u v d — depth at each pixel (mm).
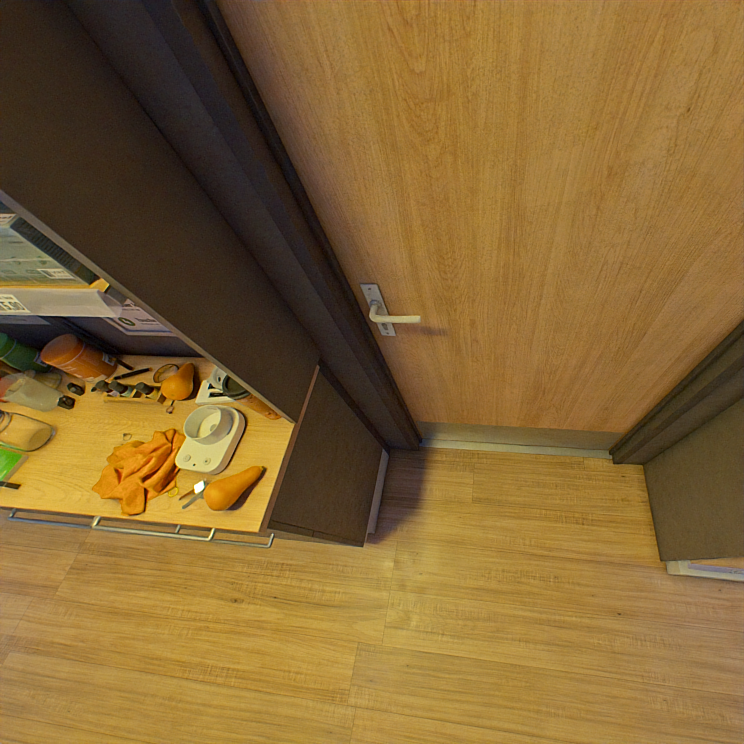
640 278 713
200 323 566
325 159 560
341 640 1364
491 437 1634
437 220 639
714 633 1276
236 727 1261
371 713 1248
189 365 952
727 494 1023
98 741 1275
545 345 949
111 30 396
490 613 1366
